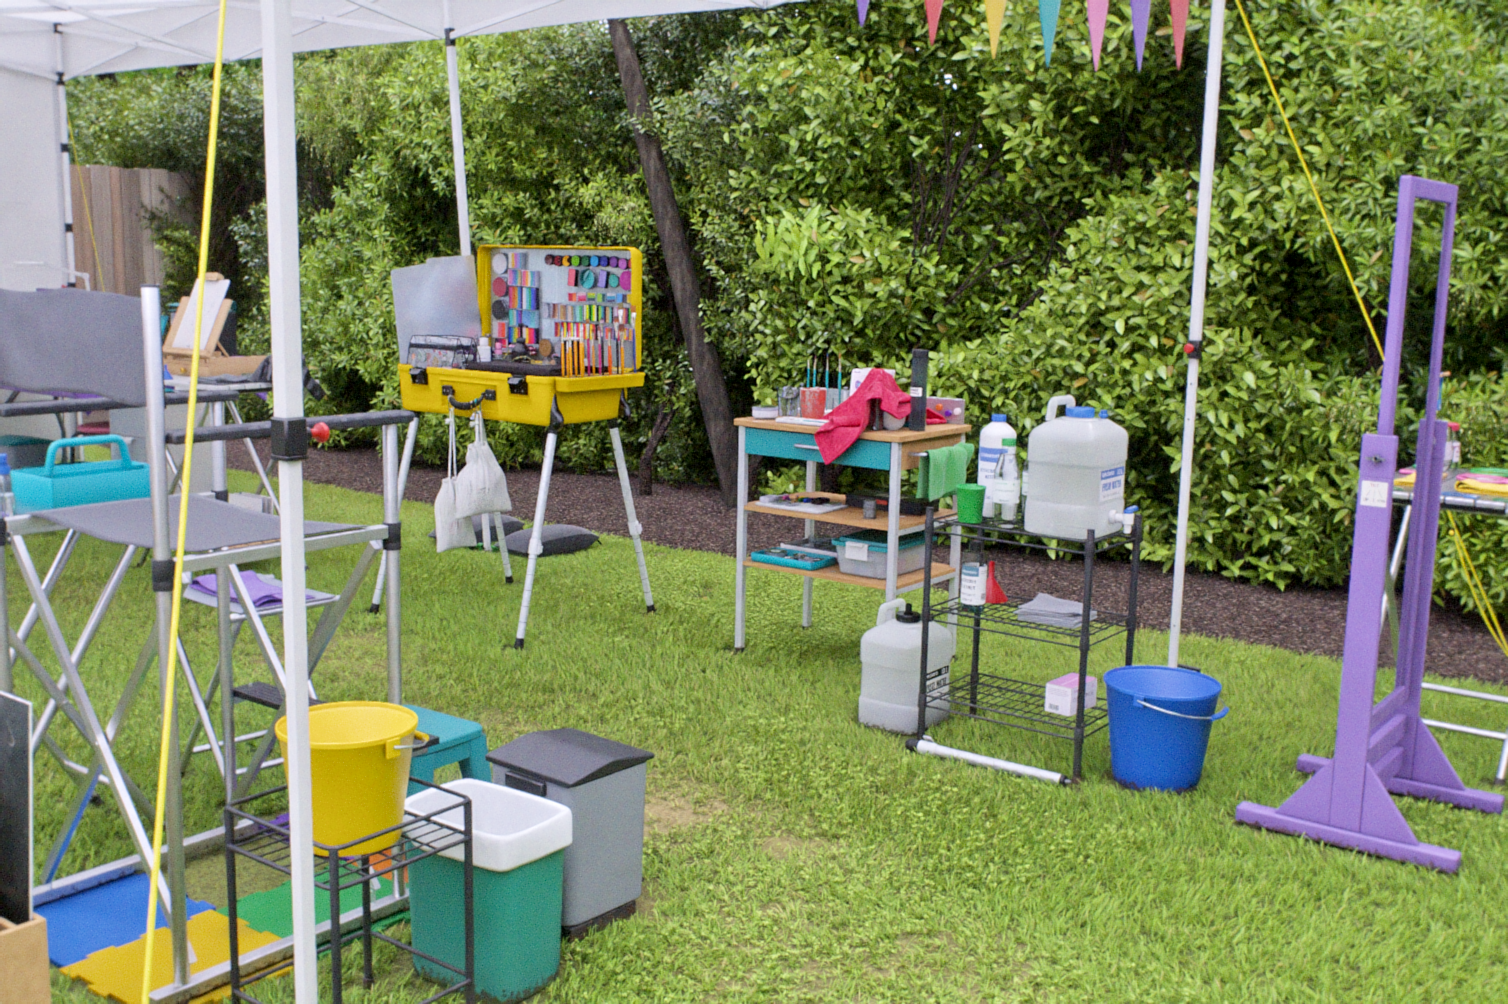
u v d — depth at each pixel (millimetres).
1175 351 5759
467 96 7908
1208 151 4098
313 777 2186
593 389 4708
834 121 6597
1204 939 2741
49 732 3809
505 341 5312
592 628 4948
